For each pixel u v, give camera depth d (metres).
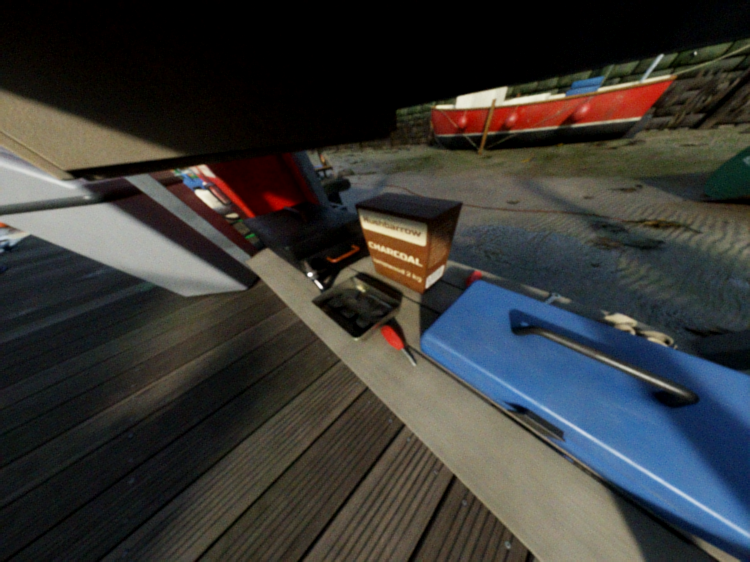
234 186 0.727
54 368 0.683
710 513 0.129
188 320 0.818
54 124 0.141
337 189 3.179
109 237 0.592
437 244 0.353
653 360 0.208
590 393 0.189
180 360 0.658
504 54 0.222
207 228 0.605
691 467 0.145
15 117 0.131
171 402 0.554
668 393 0.169
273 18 0.182
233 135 0.210
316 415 0.486
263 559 0.324
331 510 0.360
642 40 0.168
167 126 0.176
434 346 0.264
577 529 0.198
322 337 0.422
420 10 0.196
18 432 0.523
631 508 0.205
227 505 0.377
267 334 0.713
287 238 0.449
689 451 0.152
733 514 0.127
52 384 0.632
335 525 0.345
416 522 0.339
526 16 0.195
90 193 0.480
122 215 0.536
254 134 0.221
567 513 0.206
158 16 0.145
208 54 0.169
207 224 0.599
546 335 0.212
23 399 0.603
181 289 0.878
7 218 0.508
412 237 0.334
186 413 0.520
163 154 0.184
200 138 0.194
